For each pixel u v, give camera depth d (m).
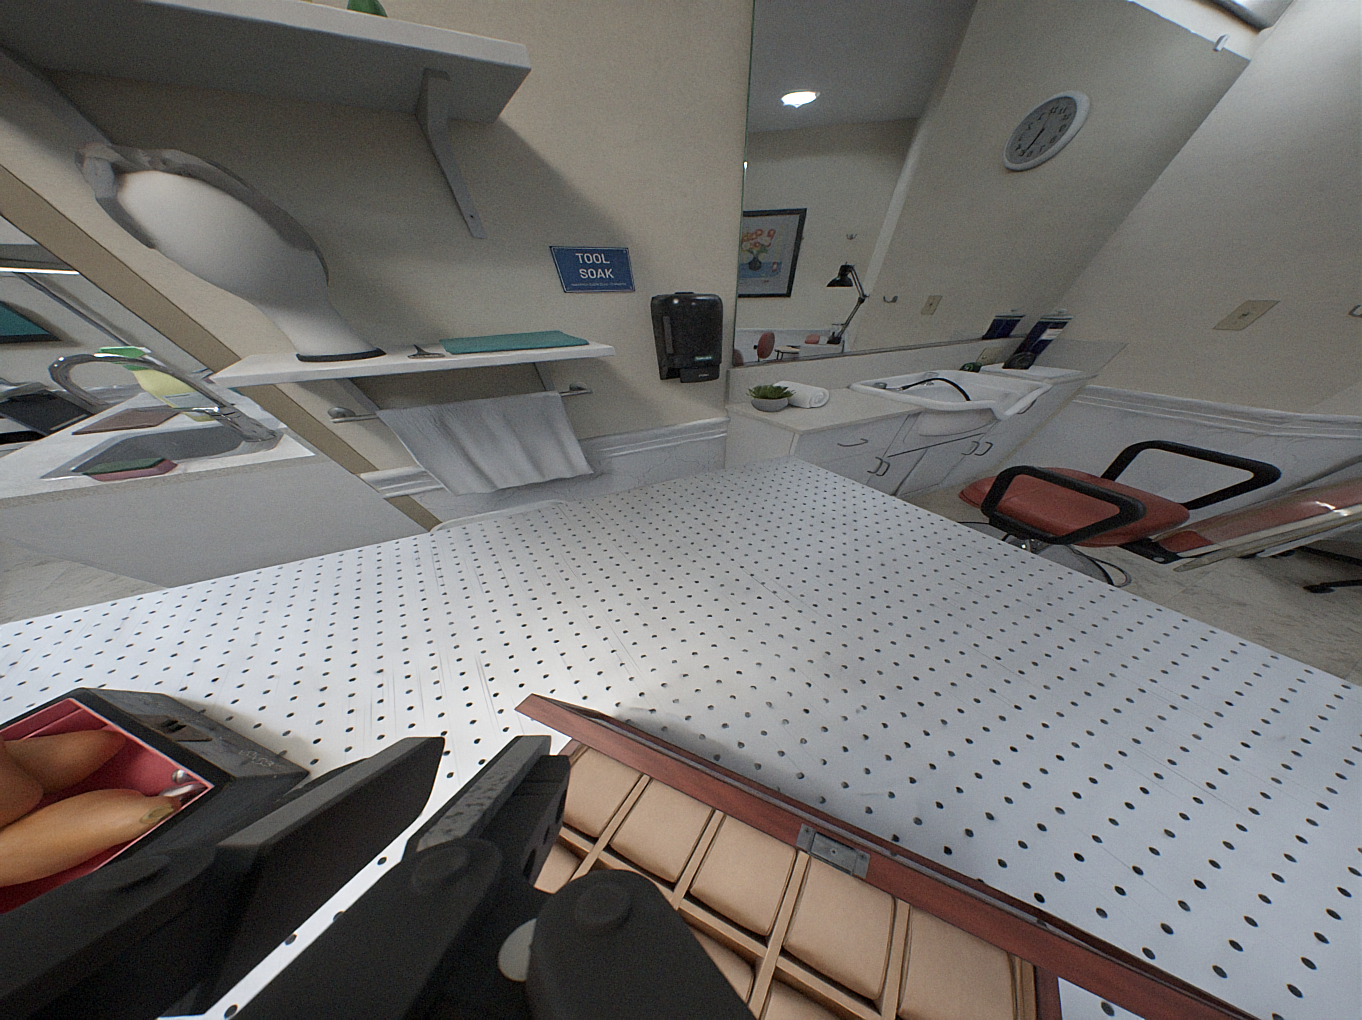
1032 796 0.306
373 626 0.468
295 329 0.530
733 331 0.988
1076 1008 0.217
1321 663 1.104
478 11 0.463
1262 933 0.241
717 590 0.515
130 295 0.533
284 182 0.509
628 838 0.270
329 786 0.059
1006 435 1.691
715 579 0.534
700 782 0.176
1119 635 0.442
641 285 0.802
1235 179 1.053
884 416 1.087
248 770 0.294
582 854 0.275
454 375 0.798
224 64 0.387
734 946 0.236
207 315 0.581
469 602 0.501
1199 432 1.380
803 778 0.319
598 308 0.805
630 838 0.269
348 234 0.572
